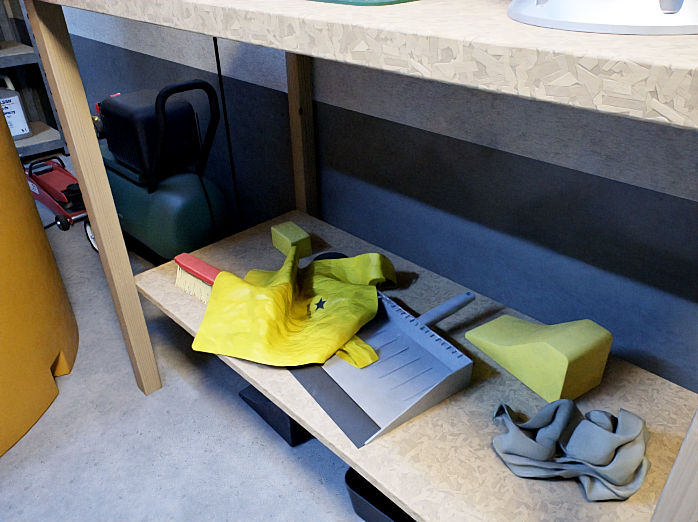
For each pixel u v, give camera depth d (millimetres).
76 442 1142
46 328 1213
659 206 834
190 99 1701
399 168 1184
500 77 326
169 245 1469
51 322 1238
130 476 1069
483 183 1044
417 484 717
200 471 1075
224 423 1177
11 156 1140
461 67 342
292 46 445
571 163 907
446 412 821
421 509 686
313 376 884
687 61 262
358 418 806
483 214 1071
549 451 720
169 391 1261
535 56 307
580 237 944
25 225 1157
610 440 682
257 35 471
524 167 970
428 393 808
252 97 1467
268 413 1144
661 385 862
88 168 976
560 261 990
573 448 718
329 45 416
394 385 865
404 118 1122
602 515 677
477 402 837
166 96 1250
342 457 769
